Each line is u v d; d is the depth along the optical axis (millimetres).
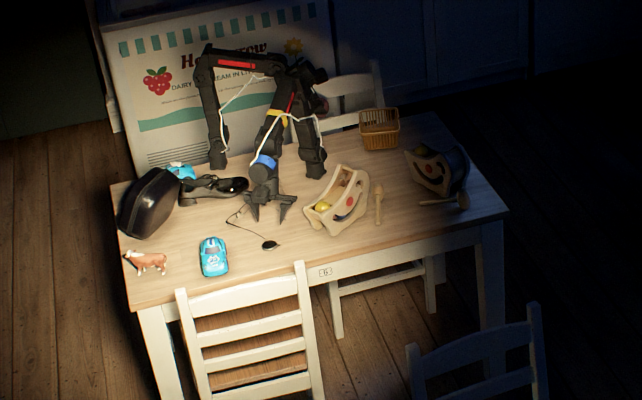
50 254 4633
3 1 5130
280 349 3056
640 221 4323
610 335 3778
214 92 3466
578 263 4144
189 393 3786
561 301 3975
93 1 5125
